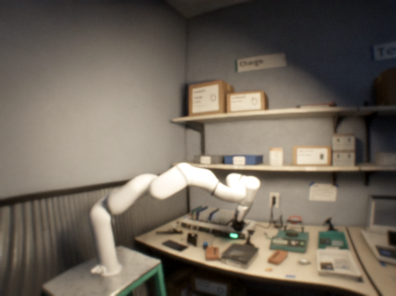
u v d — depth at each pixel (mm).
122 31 1159
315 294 1261
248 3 1535
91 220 693
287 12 1376
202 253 1033
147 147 1423
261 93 1273
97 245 703
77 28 865
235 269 860
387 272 682
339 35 1194
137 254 935
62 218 800
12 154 641
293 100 1398
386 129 1066
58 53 791
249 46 1549
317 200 1311
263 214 1506
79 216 896
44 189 748
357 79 1155
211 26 1716
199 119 1490
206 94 1435
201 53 1767
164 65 1576
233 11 1607
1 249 609
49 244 730
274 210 1465
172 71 1671
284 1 1380
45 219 724
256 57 1519
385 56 1051
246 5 1545
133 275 736
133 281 699
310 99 1337
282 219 1433
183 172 771
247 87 1566
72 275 660
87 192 961
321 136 1304
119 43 1151
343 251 820
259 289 1494
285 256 907
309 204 1339
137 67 1316
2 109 619
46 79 752
